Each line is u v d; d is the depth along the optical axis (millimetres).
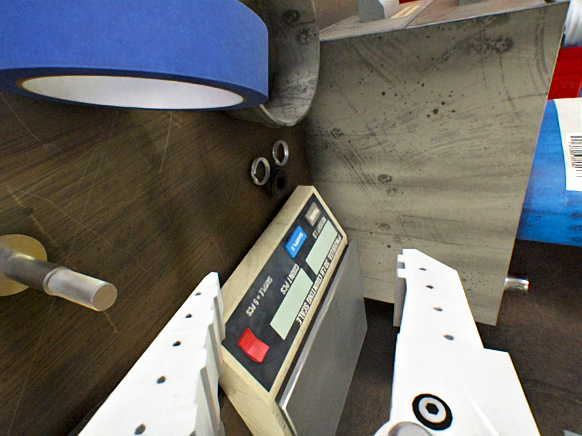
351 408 410
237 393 253
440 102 284
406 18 316
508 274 406
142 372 67
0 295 128
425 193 340
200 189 230
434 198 339
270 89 289
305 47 280
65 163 150
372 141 333
